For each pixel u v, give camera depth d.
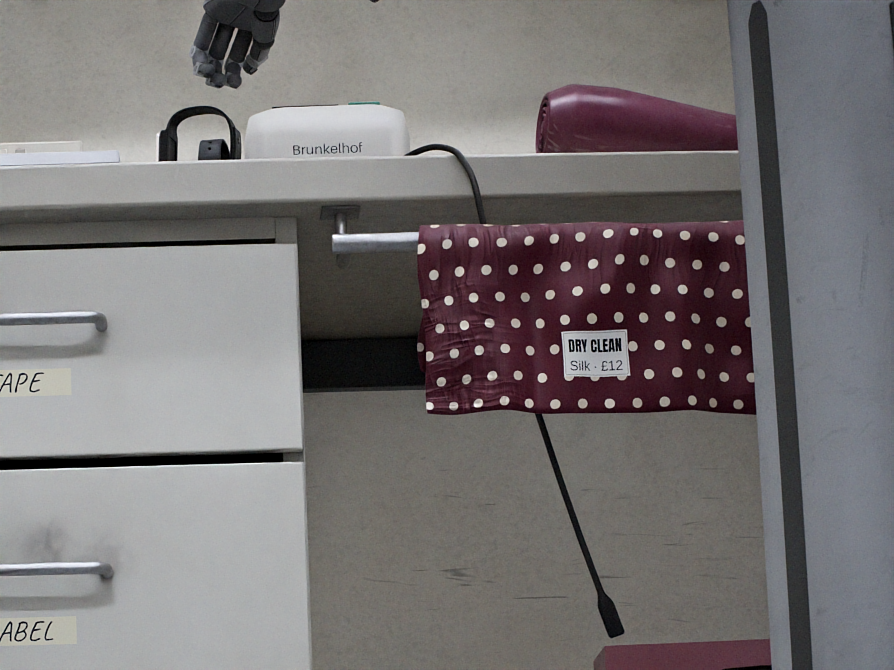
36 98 2.685
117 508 2.038
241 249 2.073
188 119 2.686
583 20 2.716
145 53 2.695
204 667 2.022
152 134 2.682
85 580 2.029
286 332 2.064
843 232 1.360
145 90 2.689
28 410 2.048
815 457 1.358
